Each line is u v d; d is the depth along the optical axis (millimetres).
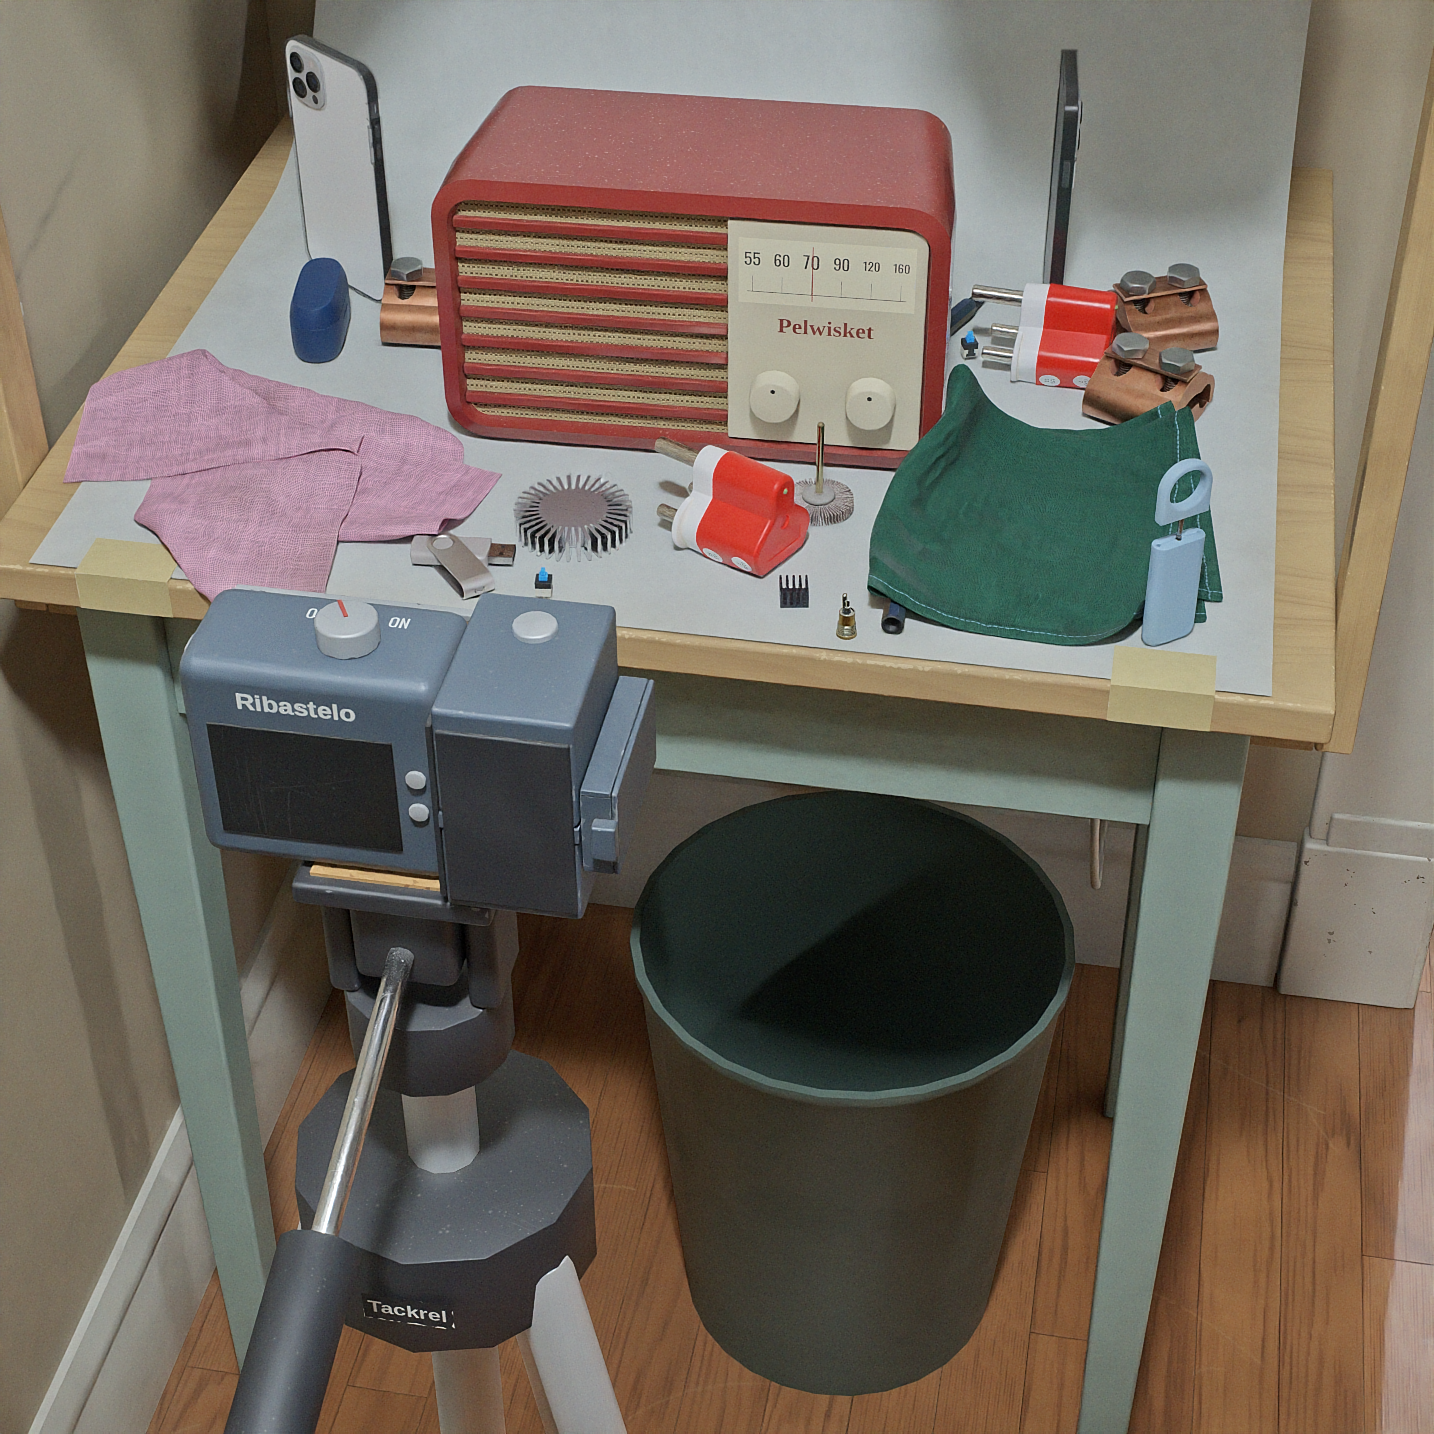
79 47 1430
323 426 1374
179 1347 1797
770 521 1261
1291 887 2025
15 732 1446
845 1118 1553
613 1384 1776
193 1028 1537
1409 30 1586
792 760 1336
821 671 1238
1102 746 1293
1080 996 2064
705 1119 1617
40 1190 1557
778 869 1774
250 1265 1674
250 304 1490
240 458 1345
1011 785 1319
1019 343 1401
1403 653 1847
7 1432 1548
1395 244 1675
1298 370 1430
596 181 1276
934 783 1328
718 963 1787
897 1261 1662
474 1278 822
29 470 1355
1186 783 1283
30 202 1389
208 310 1485
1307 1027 2037
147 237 1558
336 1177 726
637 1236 1877
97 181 1474
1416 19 1581
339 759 726
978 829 1724
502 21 1614
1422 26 1583
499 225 1291
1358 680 1269
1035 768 1310
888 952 1817
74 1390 1620
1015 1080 1594
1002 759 1310
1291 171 1614
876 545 1268
